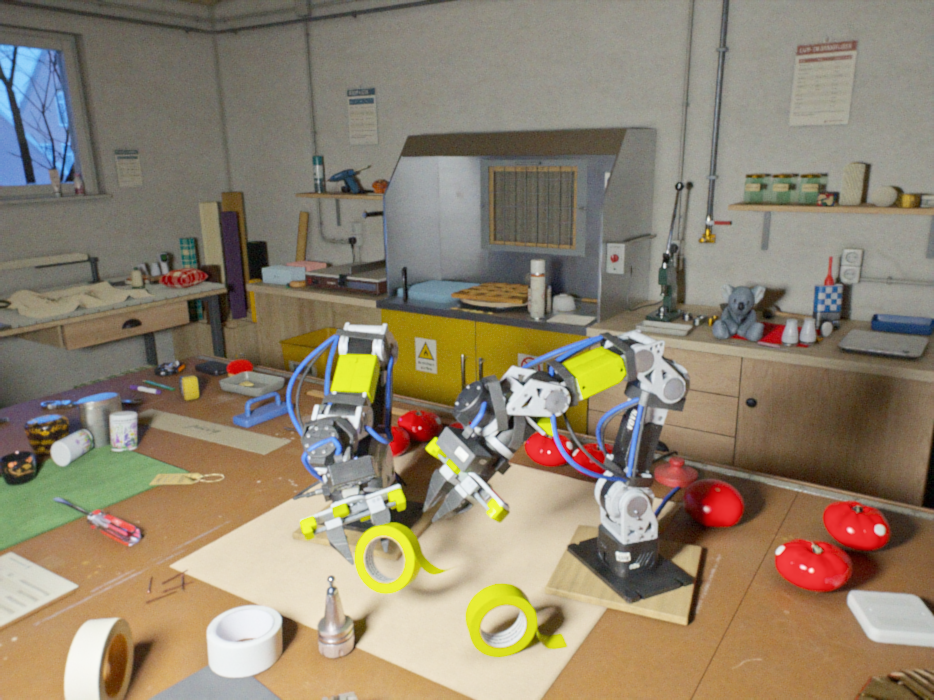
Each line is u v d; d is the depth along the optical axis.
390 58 3.964
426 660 1.051
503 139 3.288
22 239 3.881
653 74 3.222
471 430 1.056
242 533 1.408
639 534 1.196
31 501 1.554
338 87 4.204
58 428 1.779
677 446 2.879
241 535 1.400
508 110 3.645
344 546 1.120
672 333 2.807
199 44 4.582
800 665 1.036
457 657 1.056
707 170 3.185
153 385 2.313
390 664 1.047
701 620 1.132
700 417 2.801
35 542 1.397
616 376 1.118
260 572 1.277
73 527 1.449
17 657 1.084
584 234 3.438
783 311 3.143
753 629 1.111
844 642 1.082
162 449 1.815
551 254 3.561
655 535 1.206
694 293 3.335
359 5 3.998
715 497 1.386
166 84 4.434
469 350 3.334
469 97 3.750
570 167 3.415
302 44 4.280
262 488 1.595
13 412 2.097
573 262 3.506
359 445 1.363
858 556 1.302
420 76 3.884
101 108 4.133
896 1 2.701
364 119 4.146
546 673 1.022
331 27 4.136
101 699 0.928
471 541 1.363
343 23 4.084
